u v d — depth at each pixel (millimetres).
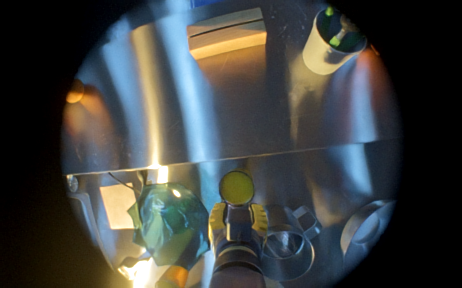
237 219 135
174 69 314
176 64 313
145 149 328
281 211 381
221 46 275
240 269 108
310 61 253
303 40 275
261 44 286
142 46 325
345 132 269
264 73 288
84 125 355
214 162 458
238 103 296
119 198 508
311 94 277
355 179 401
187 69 310
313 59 242
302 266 302
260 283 93
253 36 258
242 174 337
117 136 338
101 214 529
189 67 309
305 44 275
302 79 278
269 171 435
